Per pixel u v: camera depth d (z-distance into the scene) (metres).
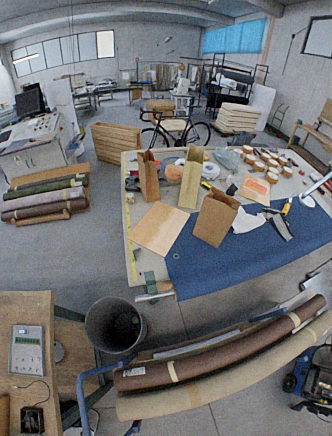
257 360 0.601
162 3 3.607
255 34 3.795
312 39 2.303
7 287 1.176
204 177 1.215
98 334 0.822
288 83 3.680
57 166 2.082
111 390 0.795
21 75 5.709
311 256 1.736
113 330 1.132
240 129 3.964
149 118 4.451
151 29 6.230
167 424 0.644
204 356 0.638
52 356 0.386
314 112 3.240
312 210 1.076
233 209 0.619
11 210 1.670
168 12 3.953
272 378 0.870
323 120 3.000
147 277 0.456
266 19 3.131
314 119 3.318
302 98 3.438
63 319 1.126
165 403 0.448
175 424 0.646
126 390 0.505
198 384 0.535
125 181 1.088
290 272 1.592
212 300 1.394
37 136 1.621
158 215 0.937
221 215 0.679
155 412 0.417
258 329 0.801
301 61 2.912
